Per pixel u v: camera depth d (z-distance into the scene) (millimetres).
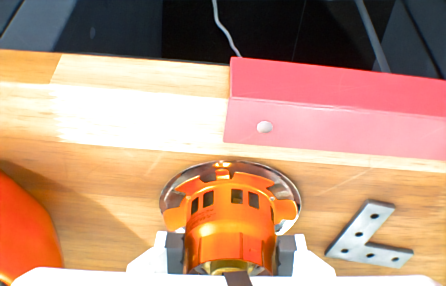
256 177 272
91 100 246
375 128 252
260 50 1221
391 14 1119
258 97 243
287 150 269
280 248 260
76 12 364
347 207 303
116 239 331
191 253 265
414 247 334
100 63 257
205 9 1143
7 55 256
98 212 310
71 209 309
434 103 256
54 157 276
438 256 342
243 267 263
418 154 265
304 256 253
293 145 262
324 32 1180
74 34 369
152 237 328
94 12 429
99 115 253
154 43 1020
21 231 262
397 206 302
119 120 256
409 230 320
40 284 215
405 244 331
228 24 1170
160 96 245
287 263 262
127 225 319
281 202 290
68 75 248
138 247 337
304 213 307
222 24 1171
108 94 244
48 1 355
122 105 248
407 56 1016
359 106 246
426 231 321
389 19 1130
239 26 1174
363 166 277
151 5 889
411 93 259
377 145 261
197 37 1197
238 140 260
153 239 329
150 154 273
